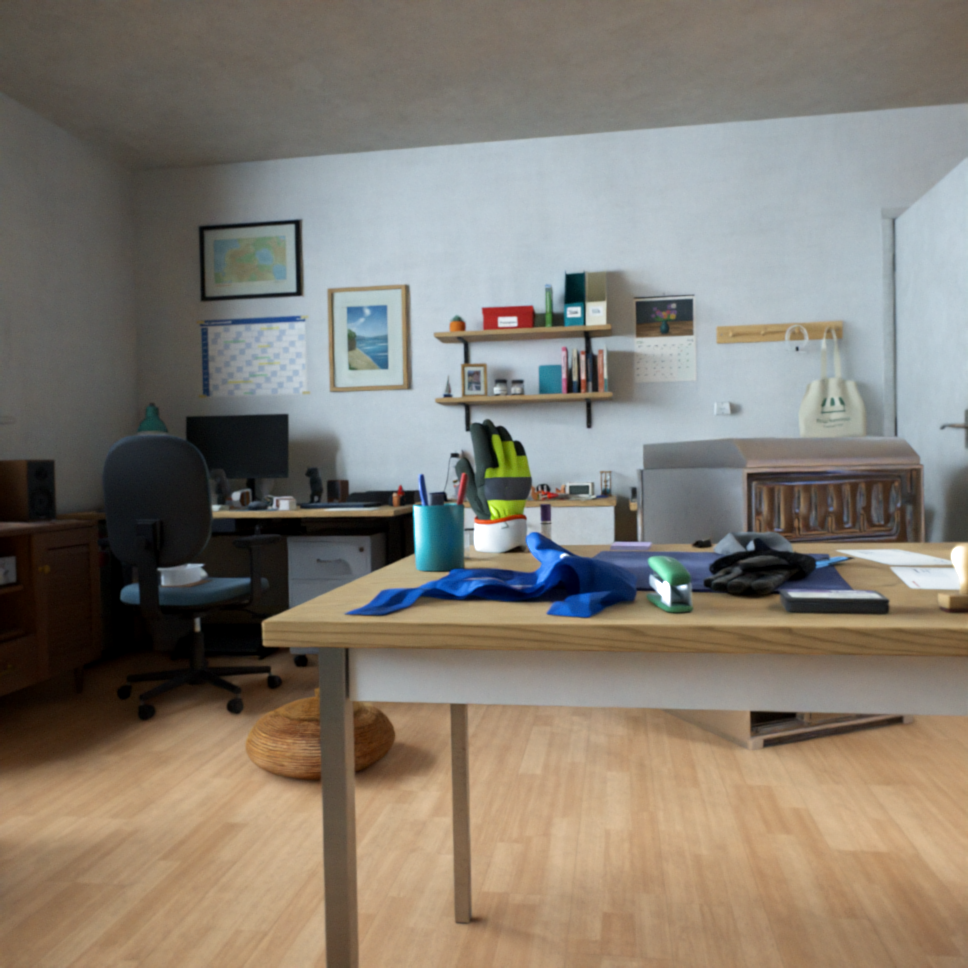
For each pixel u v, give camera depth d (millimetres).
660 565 932
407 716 3087
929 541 3663
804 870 1869
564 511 3769
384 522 4477
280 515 3724
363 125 4100
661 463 3026
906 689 854
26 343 3796
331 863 948
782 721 2688
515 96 3812
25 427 3780
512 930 1651
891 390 4054
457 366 4395
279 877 1885
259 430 4322
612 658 899
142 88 3658
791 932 1624
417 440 4438
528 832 2091
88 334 4244
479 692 923
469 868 1684
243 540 3150
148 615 3109
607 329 4050
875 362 4074
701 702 886
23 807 2312
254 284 4548
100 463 4325
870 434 4085
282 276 4522
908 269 3867
